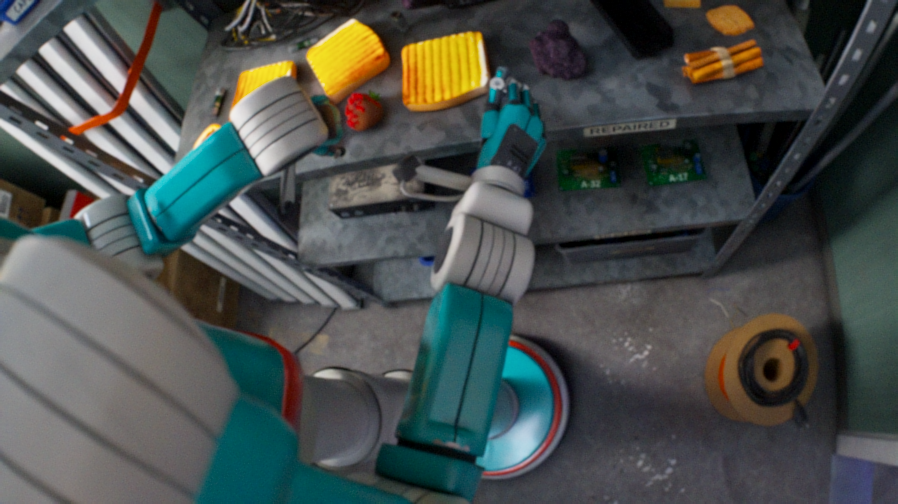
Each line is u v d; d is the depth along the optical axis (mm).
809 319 1155
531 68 579
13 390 69
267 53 734
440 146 588
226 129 350
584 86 552
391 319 1547
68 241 98
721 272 1282
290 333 1643
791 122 948
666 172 885
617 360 1315
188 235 395
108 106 768
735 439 1146
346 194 1012
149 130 875
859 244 937
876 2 264
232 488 113
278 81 336
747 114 488
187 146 735
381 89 638
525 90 421
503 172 379
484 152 394
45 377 74
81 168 901
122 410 85
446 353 312
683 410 1219
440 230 1001
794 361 948
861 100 814
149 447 88
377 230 1044
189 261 1508
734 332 1225
